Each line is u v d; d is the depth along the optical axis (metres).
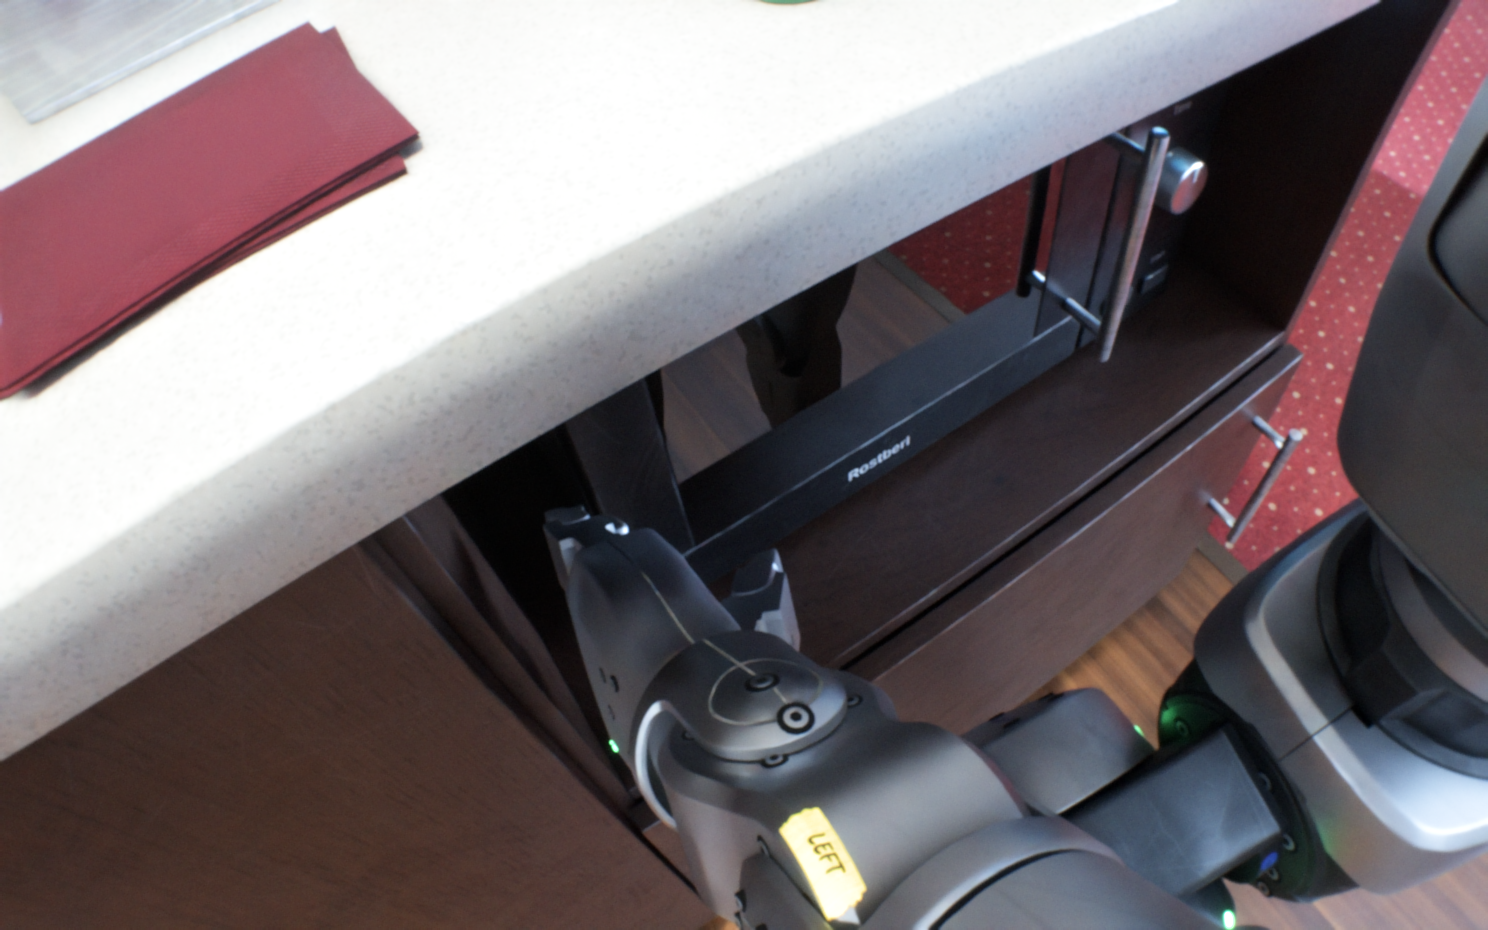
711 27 0.214
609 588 0.259
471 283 0.165
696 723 0.195
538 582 0.595
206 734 0.237
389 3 0.261
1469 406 0.117
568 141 0.190
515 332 0.167
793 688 0.192
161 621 0.162
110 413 0.161
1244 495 1.110
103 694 0.165
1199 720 0.282
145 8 0.261
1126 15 0.199
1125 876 0.116
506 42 0.227
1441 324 0.116
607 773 0.466
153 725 0.221
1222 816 0.250
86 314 0.175
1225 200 0.625
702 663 0.216
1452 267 0.110
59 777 0.212
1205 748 0.259
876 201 0.198
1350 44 0.467
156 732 0.224
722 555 0.544
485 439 0.182
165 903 0.284
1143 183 0.443
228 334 0.169
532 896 0.486
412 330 0.160
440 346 0.159
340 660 0.250
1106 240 0.544
